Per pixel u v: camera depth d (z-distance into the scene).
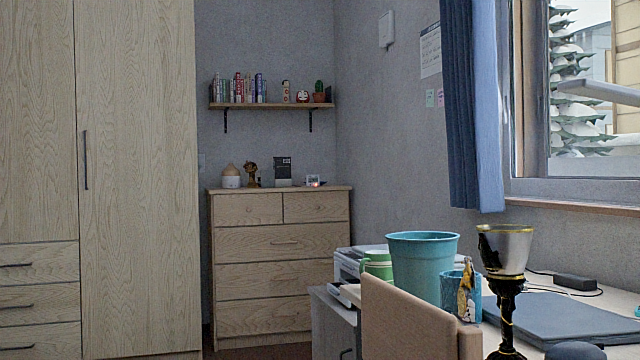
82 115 2.969
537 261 1.779
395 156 2.885
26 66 2.905
